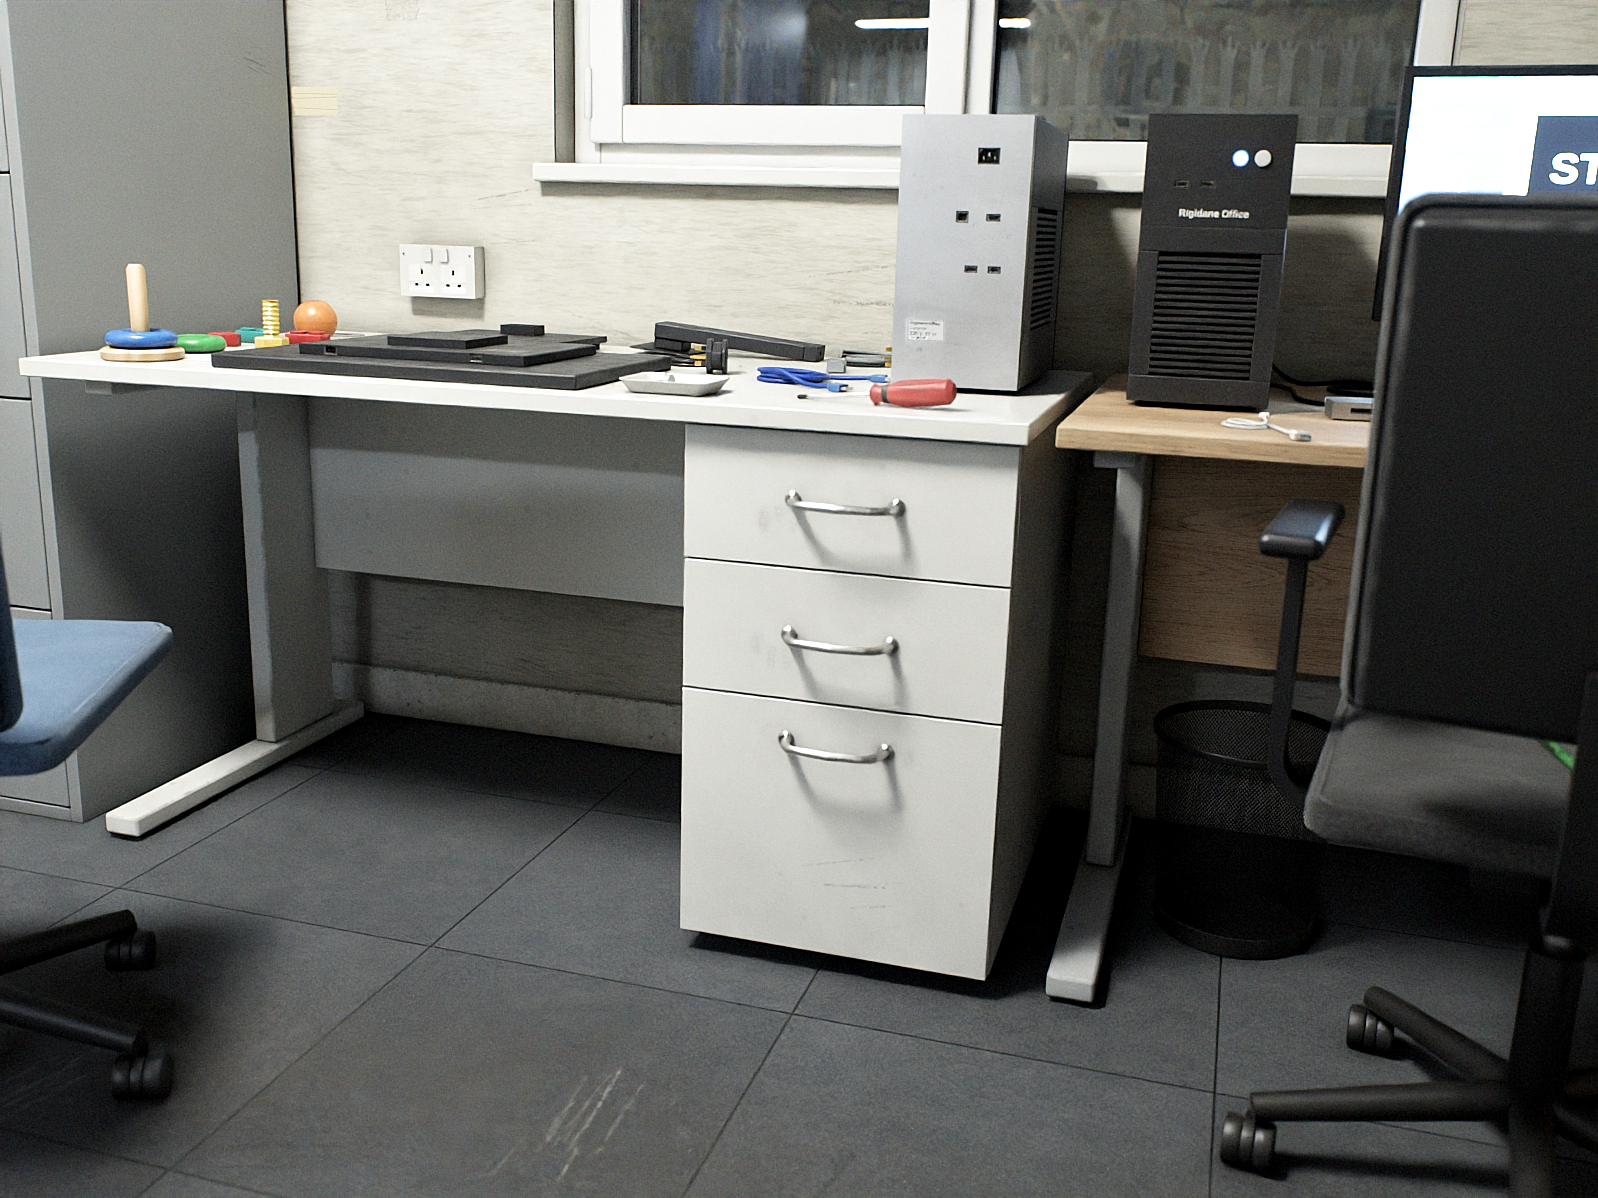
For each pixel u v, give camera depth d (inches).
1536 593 44.51
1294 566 56.91
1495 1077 59.02
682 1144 60.30
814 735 71.47
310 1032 67.76
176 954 74.51
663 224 96.63
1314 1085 65.84
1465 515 44.74
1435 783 52.28
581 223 98.31
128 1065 61.57
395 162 101.37
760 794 73.05
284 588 99.29
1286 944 77.24
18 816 90.78
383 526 100.02
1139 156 89.75
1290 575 57.04
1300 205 84.97
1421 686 46.77
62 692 58.17
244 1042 66.79
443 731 107.97
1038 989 73.51
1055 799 96.75
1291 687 58.31
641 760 103.29
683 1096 63.63
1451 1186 59.04
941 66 91.21
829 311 94.60
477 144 99.28
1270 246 68.54
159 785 96.30
